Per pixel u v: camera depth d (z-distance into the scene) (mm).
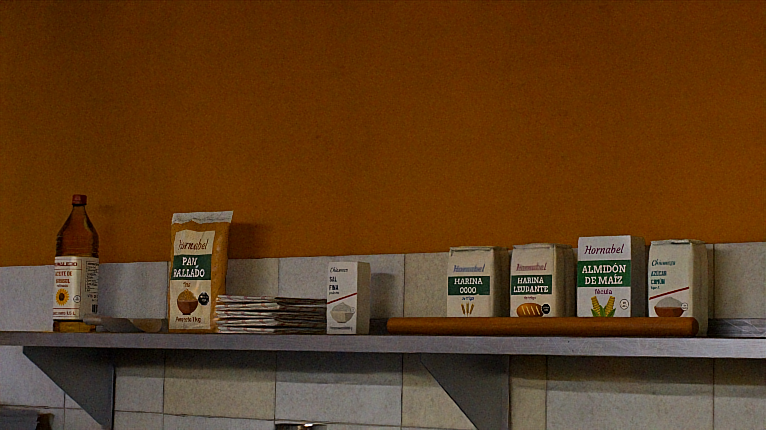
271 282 3333
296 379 3267
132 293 3598
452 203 3058
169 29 3598
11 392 3840
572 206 2887
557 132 2920
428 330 2782
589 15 2897
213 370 3419
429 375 3053
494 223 2993
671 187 2763
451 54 3088
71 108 3792
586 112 2884
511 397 2931
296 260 3292
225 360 3399
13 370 3842
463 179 3046
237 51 3457
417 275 3091
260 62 3411
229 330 3102
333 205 3248
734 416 2649
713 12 2739
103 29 3742
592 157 2869
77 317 3518
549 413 2877
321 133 3284
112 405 3611
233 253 3416
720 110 2716
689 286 2594
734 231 2681
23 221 3872
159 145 3589
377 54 3206
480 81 3039
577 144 2891
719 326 2655
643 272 2710
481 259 2857
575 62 2908
